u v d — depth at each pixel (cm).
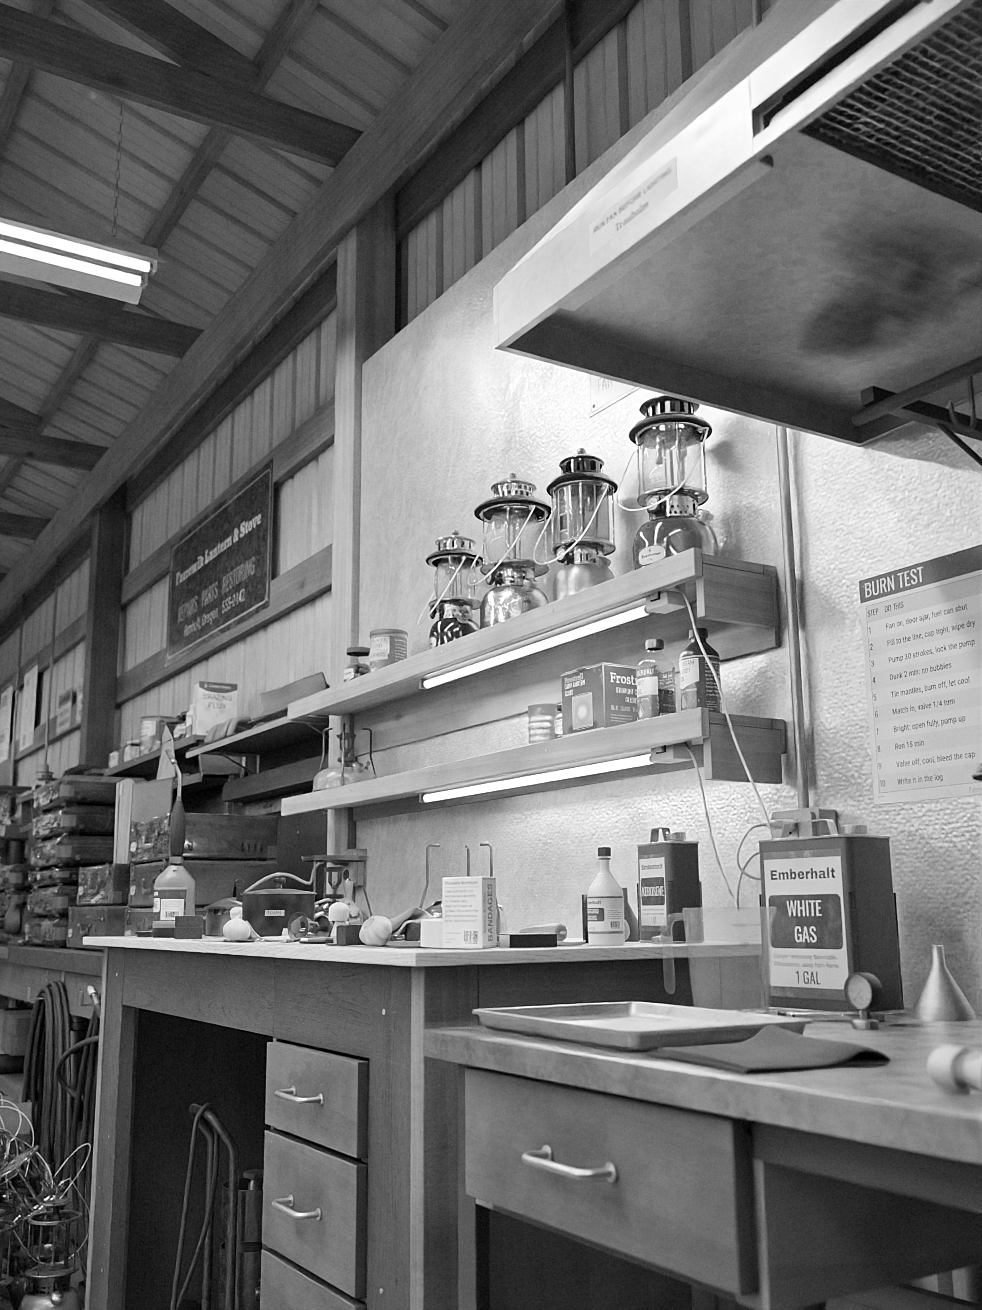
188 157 440.1
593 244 144.7
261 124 377.1
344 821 347.6
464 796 294.2
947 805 177.7
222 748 427.7
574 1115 125.3
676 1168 111.5
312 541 436.0
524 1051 131.9
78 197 478.5
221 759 455.2
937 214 135.6
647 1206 114.4
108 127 437.0
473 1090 142.4
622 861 241.5
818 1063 109.9
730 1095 104.7
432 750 312.9
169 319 544.4
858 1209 110.0
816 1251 106.7
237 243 478.3
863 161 125.9
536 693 271.5
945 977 159.2
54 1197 318.4
